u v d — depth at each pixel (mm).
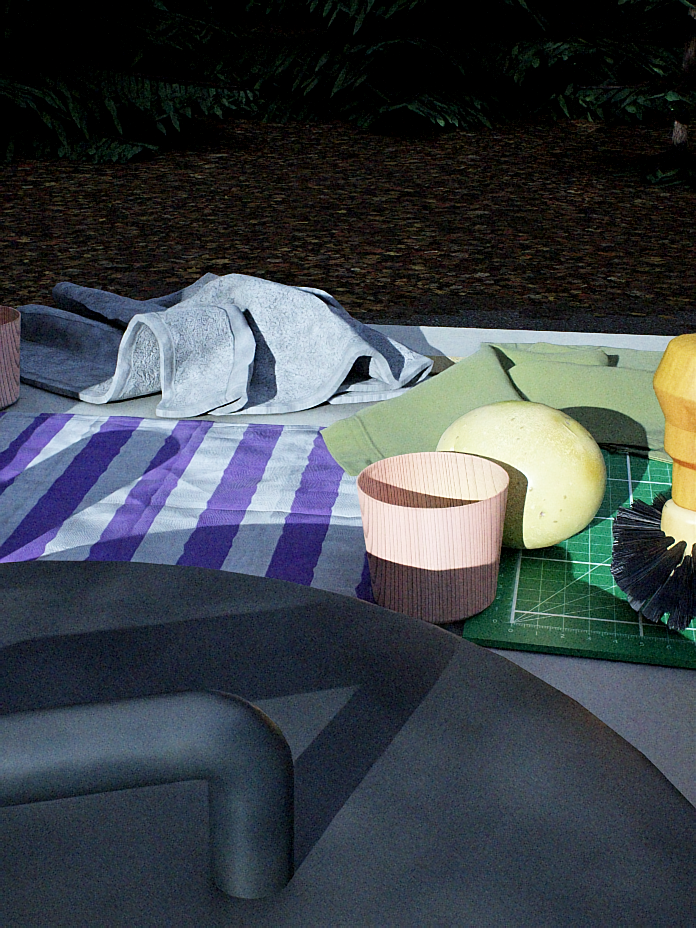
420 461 503
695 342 442
